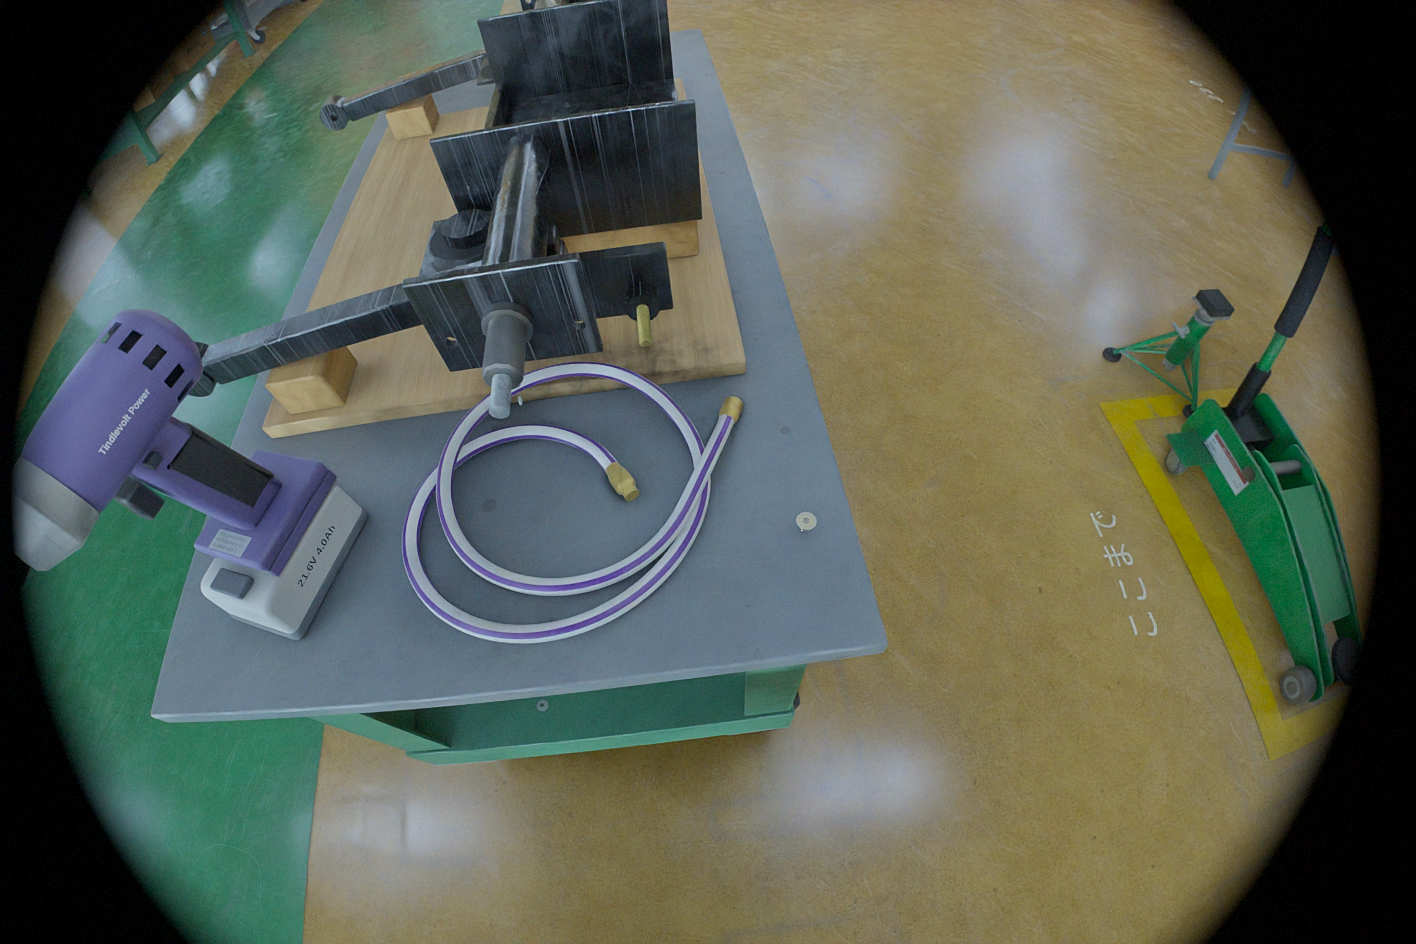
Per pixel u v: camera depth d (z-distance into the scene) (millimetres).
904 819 877
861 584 436
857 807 892
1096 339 1378
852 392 1332
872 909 815
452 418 548
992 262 1545
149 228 2049
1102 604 1033
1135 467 1178
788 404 531
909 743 937
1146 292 1461
